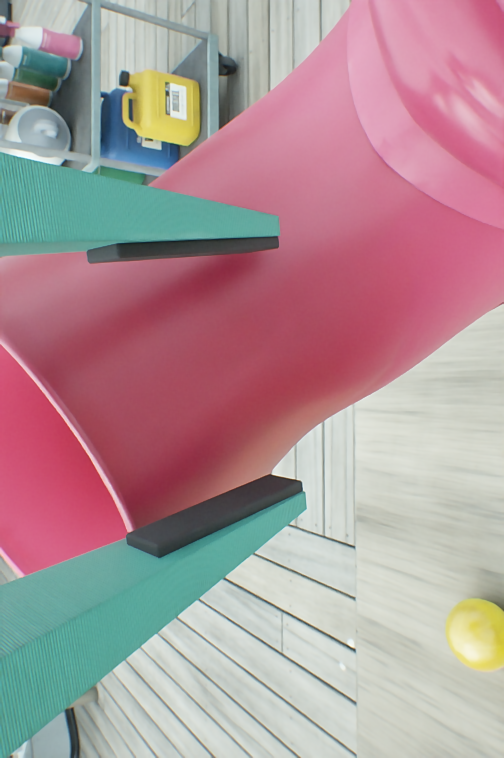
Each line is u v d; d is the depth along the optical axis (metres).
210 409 0.109
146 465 0.103
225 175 0.121
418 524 0.415
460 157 0.104
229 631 2.369
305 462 1.963
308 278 0.115
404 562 0.426
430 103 0.098
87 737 3.910
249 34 2.291
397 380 0.433
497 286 0.136
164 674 2.894
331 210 0.114
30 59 2.126
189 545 0.092
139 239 0.082
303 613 1.965
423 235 0.117
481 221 0.116
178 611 0.088
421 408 0.414
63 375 0.098
